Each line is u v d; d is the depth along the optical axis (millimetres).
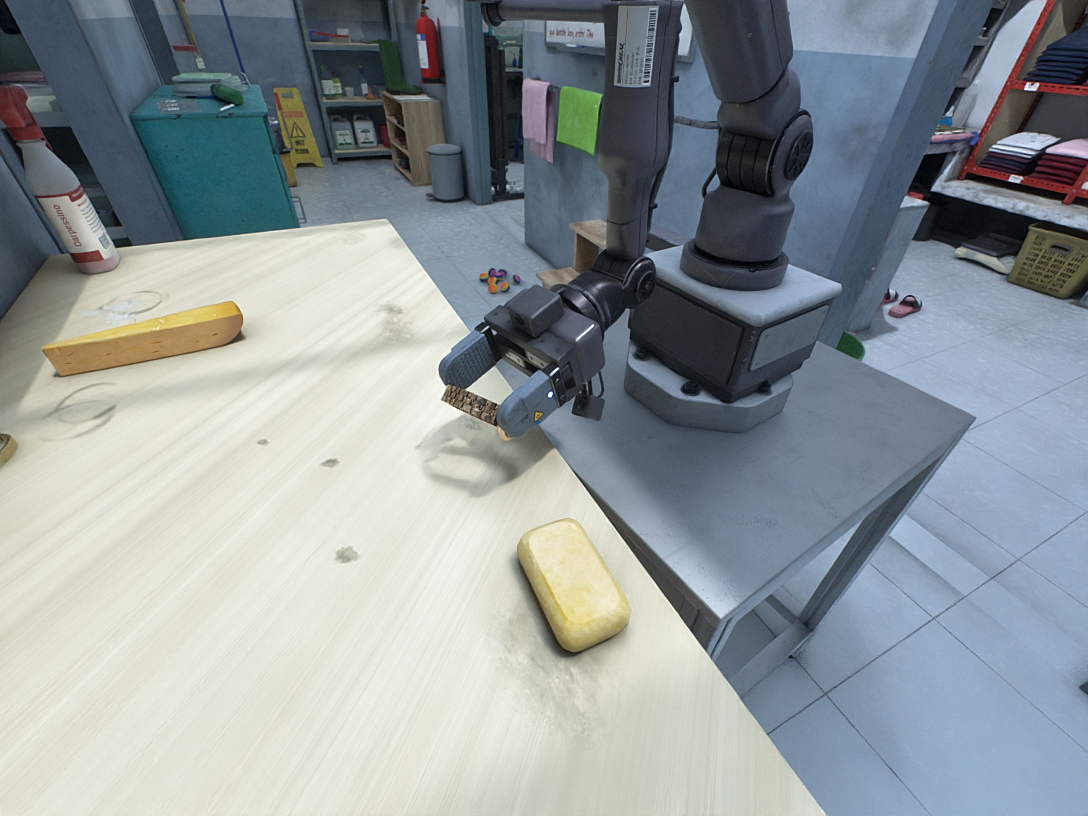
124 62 1711
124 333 563
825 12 1203
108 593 353
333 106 4486
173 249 861
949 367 2166
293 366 588
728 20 383
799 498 559
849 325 2325
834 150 1272
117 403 522
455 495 437
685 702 309
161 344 582
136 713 294
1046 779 963
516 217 3633
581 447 614
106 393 535
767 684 1086
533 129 2469
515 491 443
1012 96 2971
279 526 404
